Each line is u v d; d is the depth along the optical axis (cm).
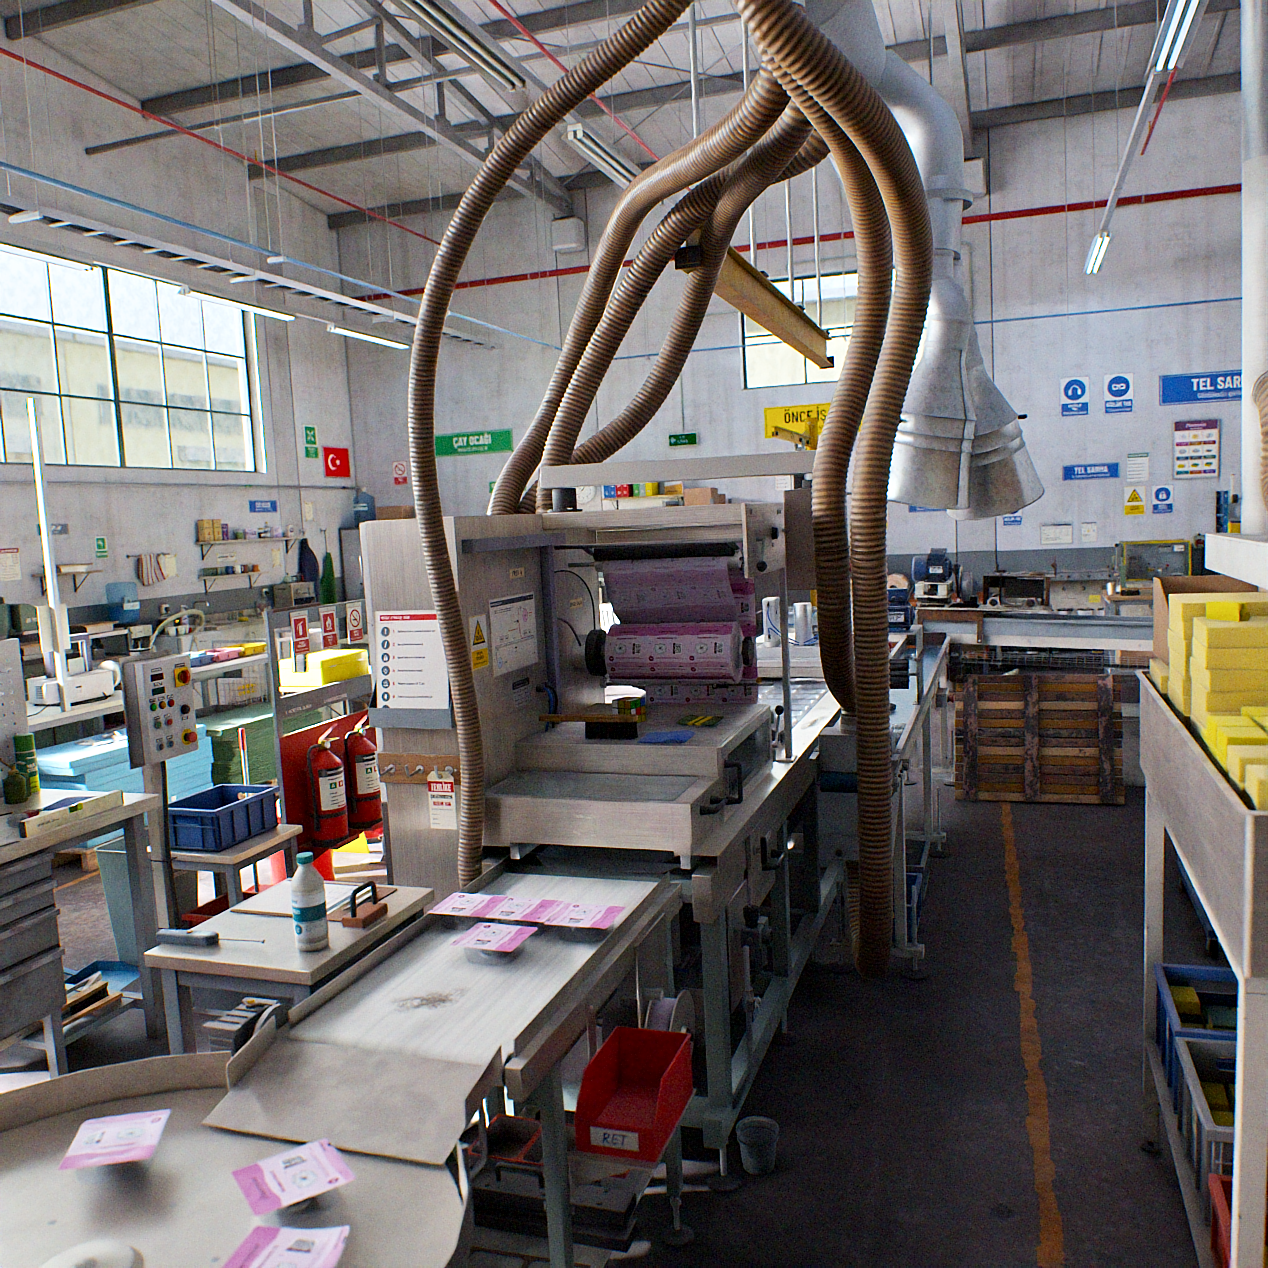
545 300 1288.5
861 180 280.7
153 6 893.9
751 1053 276.8
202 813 419.7
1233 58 993.9
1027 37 936.3
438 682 278.8
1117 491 1116.1
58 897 539.1
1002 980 392.9
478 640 286.8
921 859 480.5
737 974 284.1
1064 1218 259.7
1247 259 242.4
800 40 220.7
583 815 271.5
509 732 304.0
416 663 280.9
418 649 280.8
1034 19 932.1
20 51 920.1
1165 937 422.6
